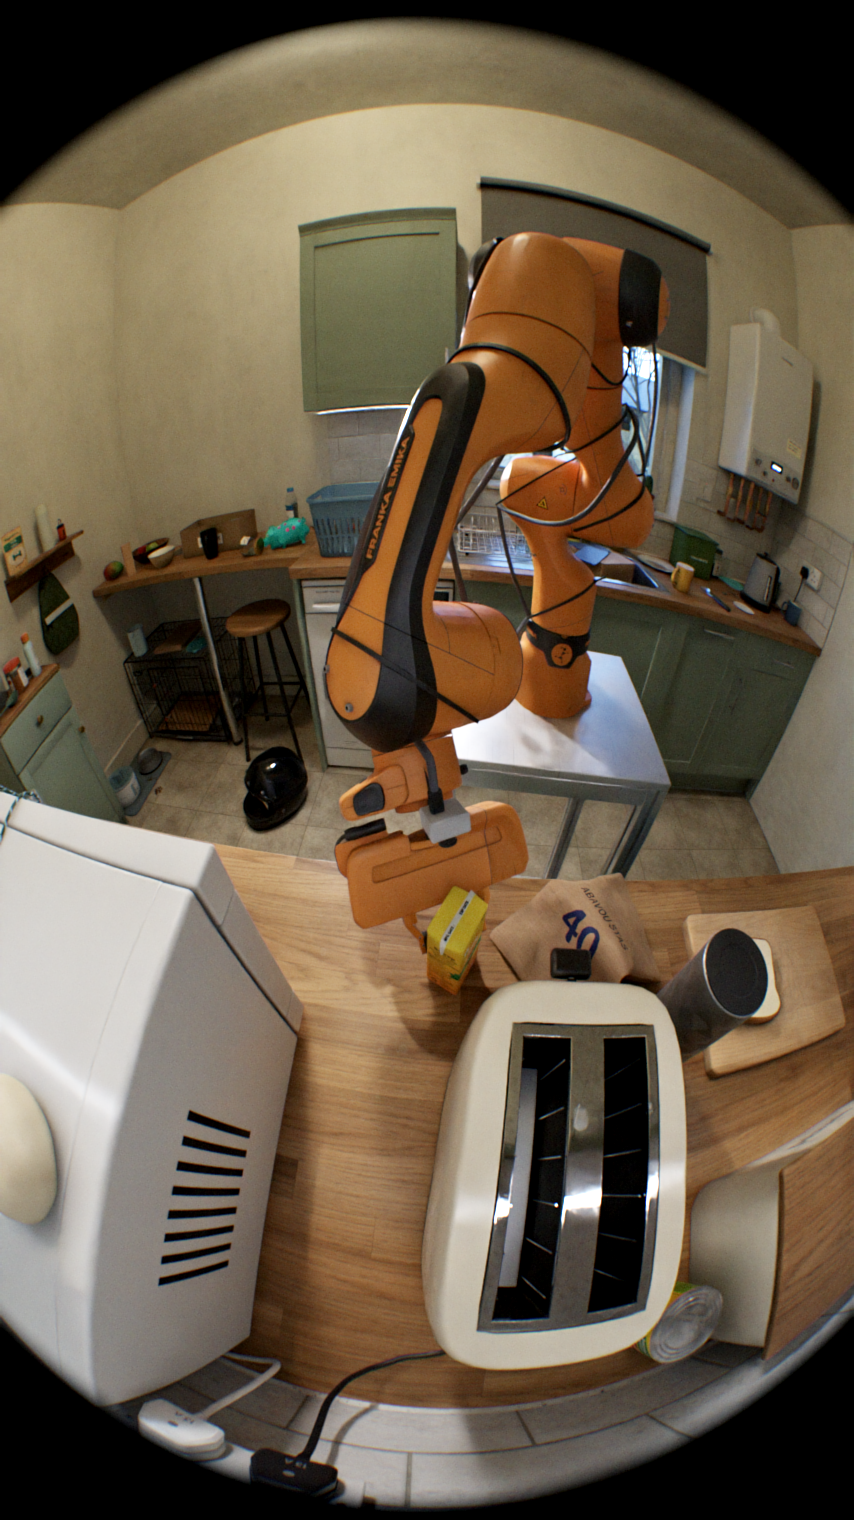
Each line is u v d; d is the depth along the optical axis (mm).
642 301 197
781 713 1487
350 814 383
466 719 328
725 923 436
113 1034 139
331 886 519
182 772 1989
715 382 1105
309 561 1422
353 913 396
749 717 1537
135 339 1120
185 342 1201
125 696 1966
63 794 1262
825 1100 235
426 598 255
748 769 1707
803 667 1312
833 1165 104
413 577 242
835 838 1120
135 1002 154
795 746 1449
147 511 1761
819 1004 319
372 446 1583
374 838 415
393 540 245
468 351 217
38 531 1106
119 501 1614
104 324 956
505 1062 214
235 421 1501
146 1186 114
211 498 1742
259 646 2278
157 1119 140
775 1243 90
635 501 471
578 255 166
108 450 1403
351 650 266
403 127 486
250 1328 147
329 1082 354
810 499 1106
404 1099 345
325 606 1481
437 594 1443
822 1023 299
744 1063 305
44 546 1115
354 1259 226
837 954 373
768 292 636
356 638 263
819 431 881
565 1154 172
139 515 1771
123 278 840
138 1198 105
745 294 720
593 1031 221
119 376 1236
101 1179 88
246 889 510
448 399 208
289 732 2208
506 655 328
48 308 548
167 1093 154
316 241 793
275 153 531
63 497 1201
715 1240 157
